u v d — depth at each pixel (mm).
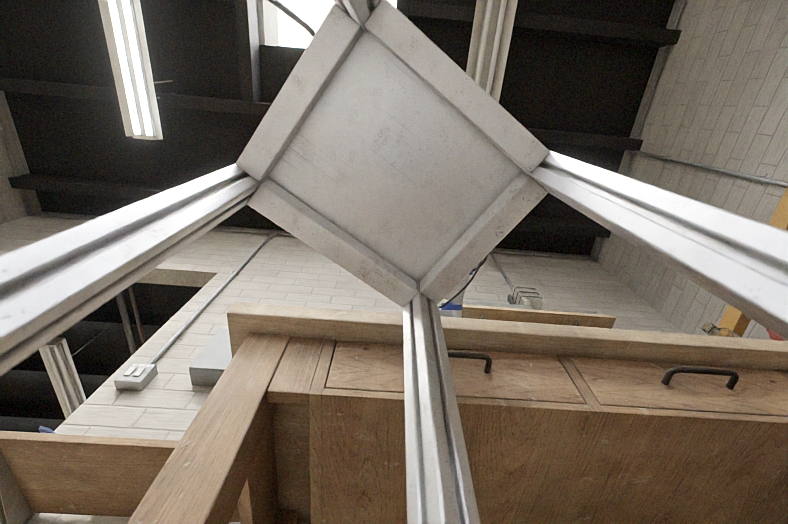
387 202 514
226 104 2100
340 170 495
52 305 186
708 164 1736
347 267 513
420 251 546
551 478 562
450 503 259
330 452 534
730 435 527
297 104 426
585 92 2228
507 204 478
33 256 199
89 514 811
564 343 608
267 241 2377
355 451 534
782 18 1451
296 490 756
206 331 1469
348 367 541
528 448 534
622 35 1976
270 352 550
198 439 406
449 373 404
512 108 2262
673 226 243
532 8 2048
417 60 408
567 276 2295
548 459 544
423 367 388
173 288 3102
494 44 1808
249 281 1873
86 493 782
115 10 1738
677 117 1951
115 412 1081
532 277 2234
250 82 2055
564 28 1960
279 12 2367
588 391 540
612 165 2411
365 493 573
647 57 2153
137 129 1954
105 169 2393
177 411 1104
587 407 510
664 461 548
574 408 506
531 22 1948
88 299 226
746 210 1533
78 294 201
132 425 1047
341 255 506
